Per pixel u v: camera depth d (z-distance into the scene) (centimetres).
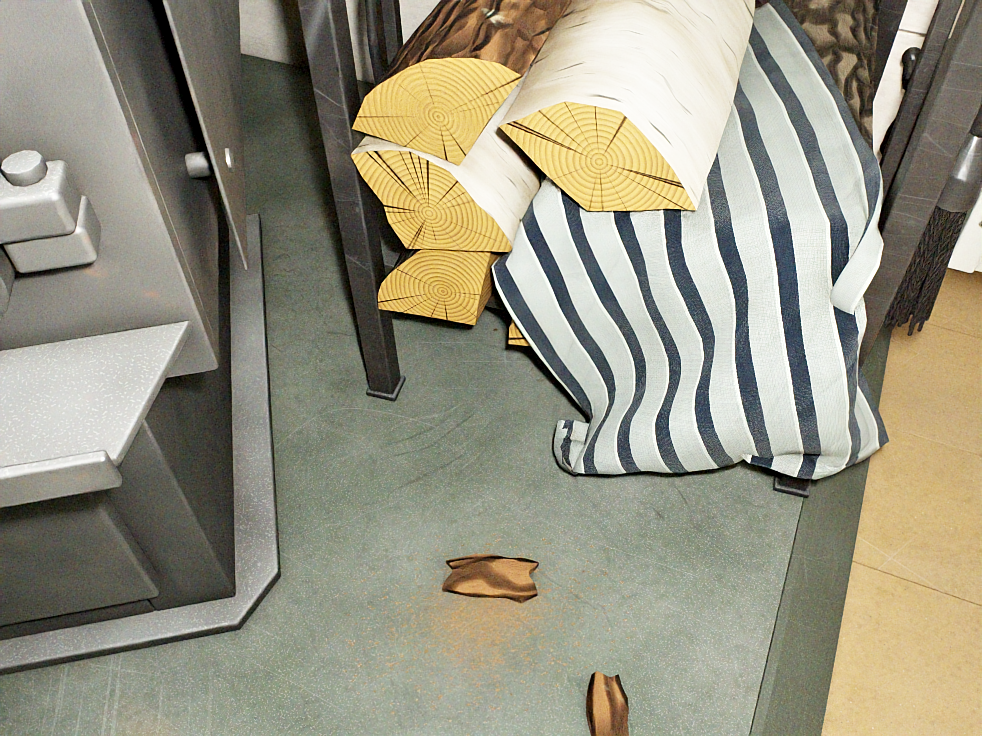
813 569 62.8
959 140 42.5
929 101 42.6
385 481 68.1
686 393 54.9
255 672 58.2
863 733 56.8
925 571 64.4
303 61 109.1
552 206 54.3
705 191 52.6
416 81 49.1
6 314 36.0
